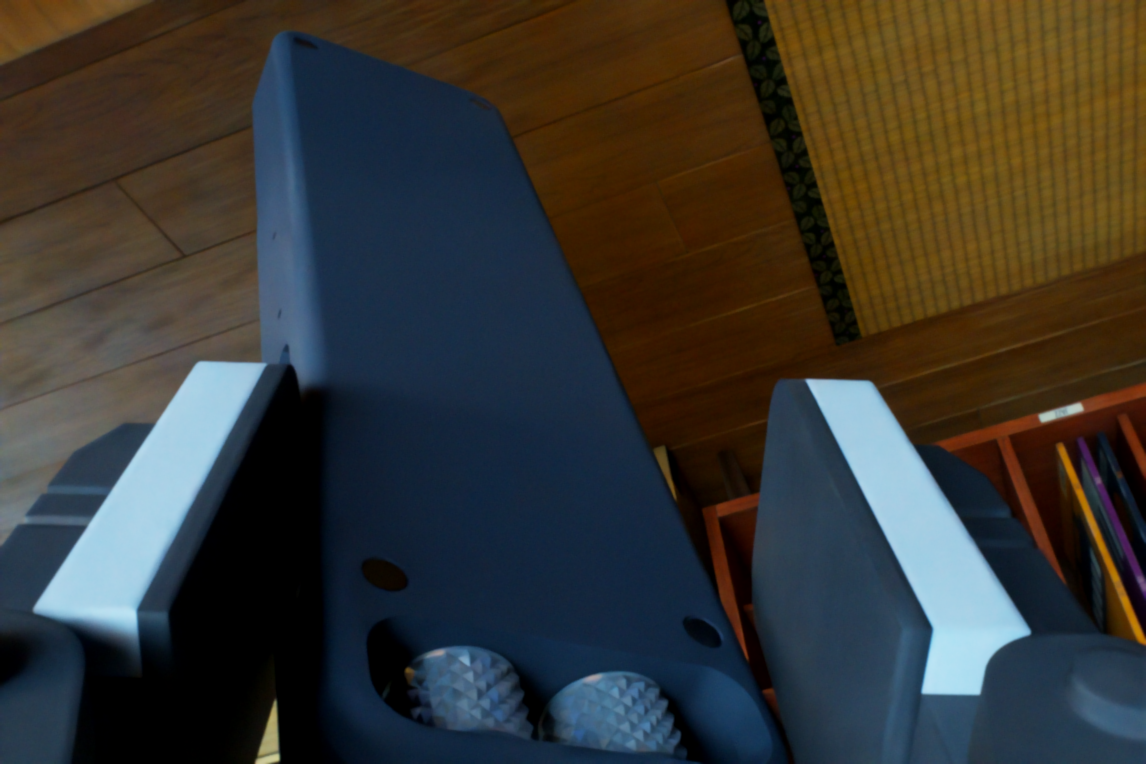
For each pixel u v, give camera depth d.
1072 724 0.056
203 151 1.193
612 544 0.099
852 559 0.074
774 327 1.509
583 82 1.179
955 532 0.074
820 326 1.518
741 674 0.092
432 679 0.082
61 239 1.262
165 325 1.382
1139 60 1.230
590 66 1.165
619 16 1.124
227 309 1.373
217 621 0.074
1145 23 1.194
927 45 1.185
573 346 0.125
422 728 0.074
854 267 1.431
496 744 0.076
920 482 0.080
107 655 0.064
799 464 0.089
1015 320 1.554
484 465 0.100
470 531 0.092
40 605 0.063
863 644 0.072
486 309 0.124
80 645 0.058
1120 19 1.186
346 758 0.074
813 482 0.085
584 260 1.376
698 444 1.695
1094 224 1.419
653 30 1.140
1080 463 1.591
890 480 0.080
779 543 0.095
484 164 0.157
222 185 1.229
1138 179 1.367
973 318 1.540
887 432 0.087
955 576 0.069
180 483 0.076
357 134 0.148
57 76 1.108
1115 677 0.057
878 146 1.283
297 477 0.097
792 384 0.094
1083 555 1.632
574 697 0.088
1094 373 1.667
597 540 0.098
